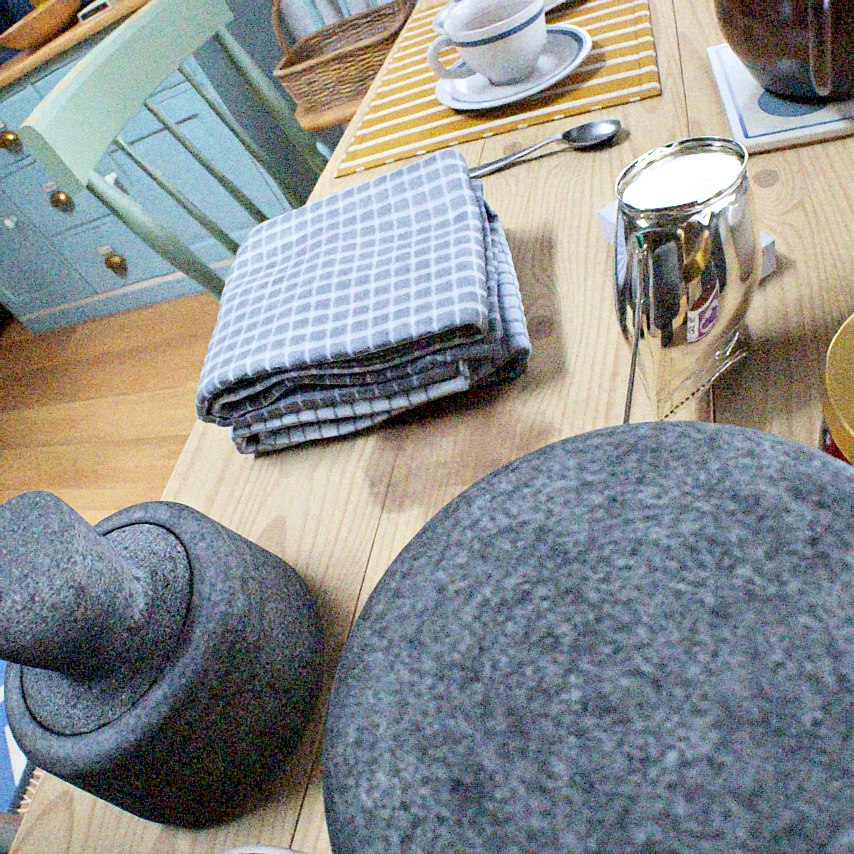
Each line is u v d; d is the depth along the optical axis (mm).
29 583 208
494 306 335
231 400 358
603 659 124
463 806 117
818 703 104
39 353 2499
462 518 157
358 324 335
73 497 1800
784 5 334
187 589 255
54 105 633
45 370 2379
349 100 1549
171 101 1613
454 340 325
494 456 334
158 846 271
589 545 140
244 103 1666
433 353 332
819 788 96
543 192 456
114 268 2195
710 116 437
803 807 95
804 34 337
